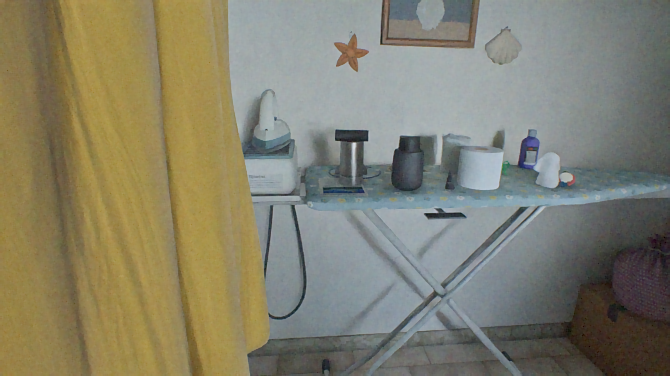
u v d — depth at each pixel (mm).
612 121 1421
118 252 121
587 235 1569
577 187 1023
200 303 219
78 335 102
